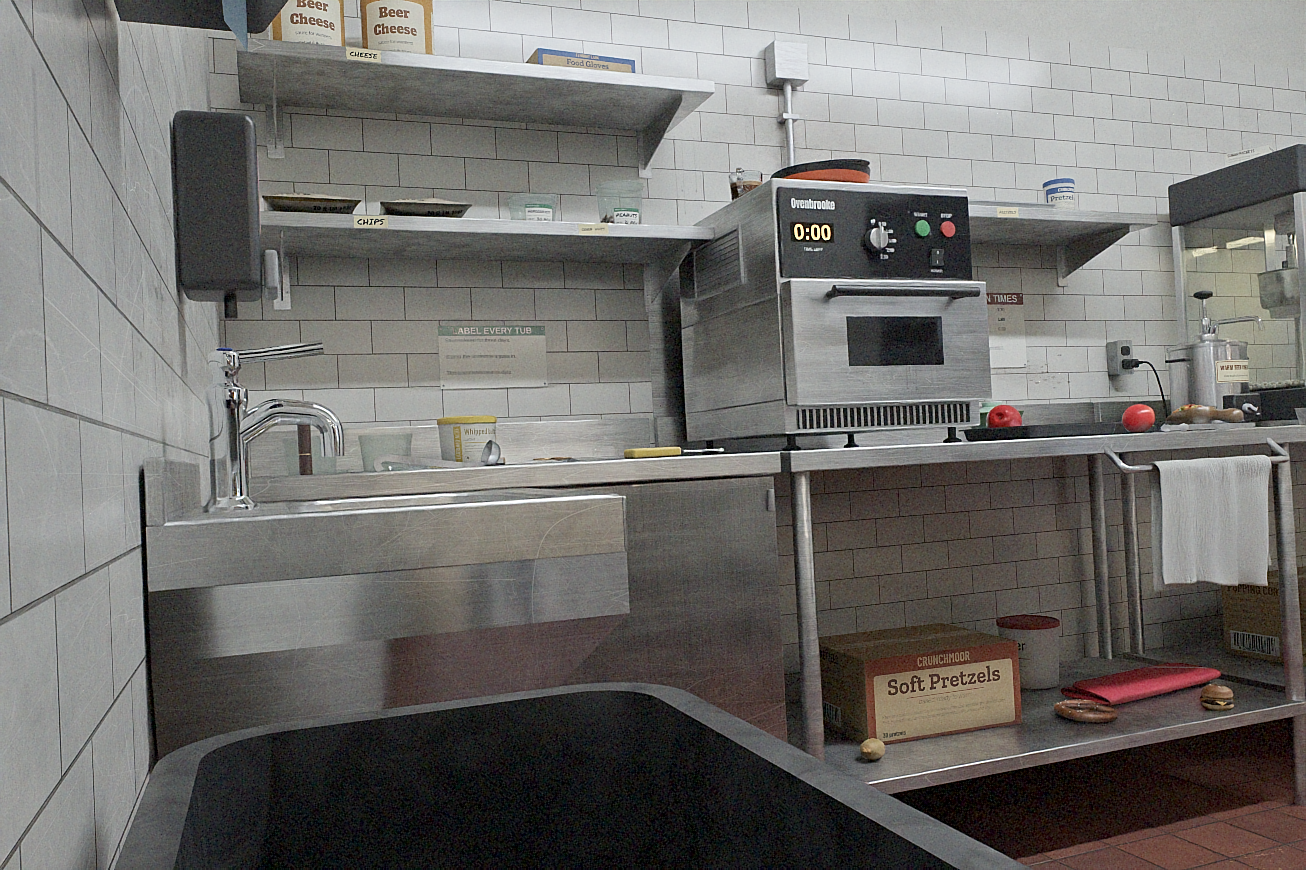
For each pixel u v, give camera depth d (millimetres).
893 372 2101
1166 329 3217
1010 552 2973
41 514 412
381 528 781
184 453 1134
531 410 2484
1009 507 2977
